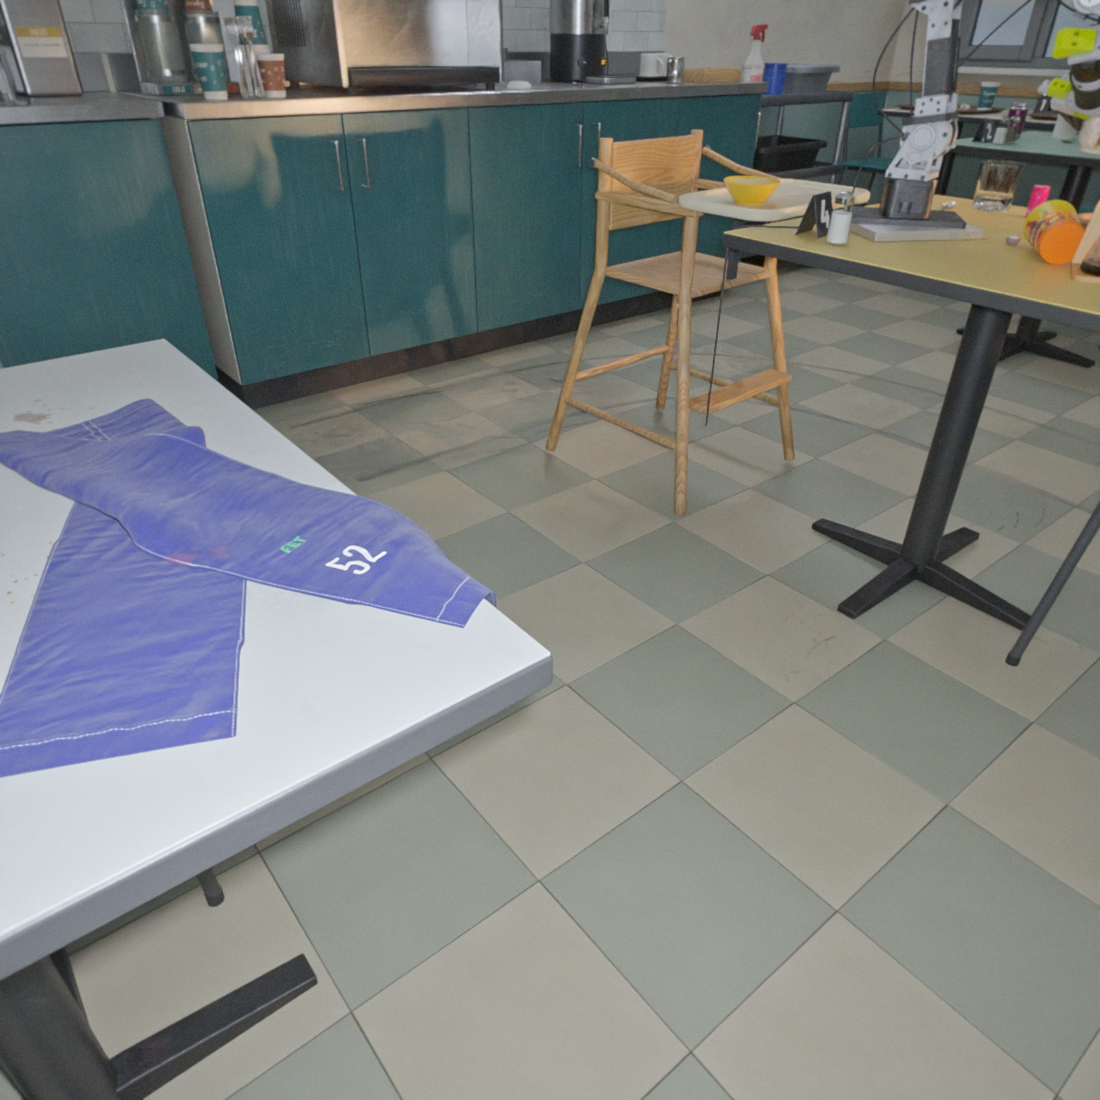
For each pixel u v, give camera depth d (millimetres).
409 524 613
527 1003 1042
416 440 2486
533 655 479
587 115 2922
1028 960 1097
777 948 1109
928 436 2543
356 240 2586
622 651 1640
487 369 3023
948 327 3510
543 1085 961
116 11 2439
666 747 1420
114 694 444
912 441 2510
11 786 392
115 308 2320
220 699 442
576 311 3380
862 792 1339
